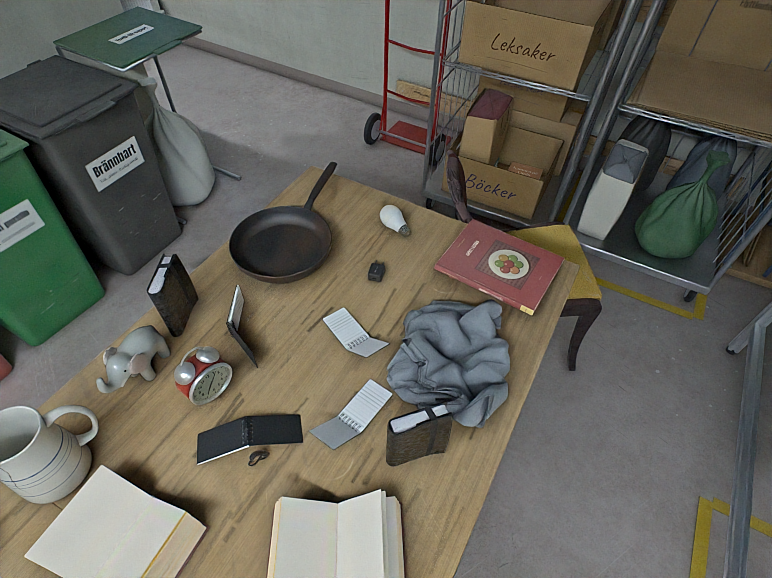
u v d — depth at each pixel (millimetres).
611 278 2445
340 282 1209
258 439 913
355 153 3096
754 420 1729
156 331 1019
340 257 1264
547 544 1657
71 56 2300
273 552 766
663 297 2371
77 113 1832
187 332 1104
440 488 892
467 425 927
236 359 1060
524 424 1933
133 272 2392
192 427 959
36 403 1955
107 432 950
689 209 2130
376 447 939
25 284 1943
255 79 3681
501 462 1833
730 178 2624
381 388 1015
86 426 957
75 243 2059
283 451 931
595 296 1757
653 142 2392
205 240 2565
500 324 1099
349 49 3276
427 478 903
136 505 836
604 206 2246
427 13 2854
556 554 1638
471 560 1621
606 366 2113
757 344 1949
